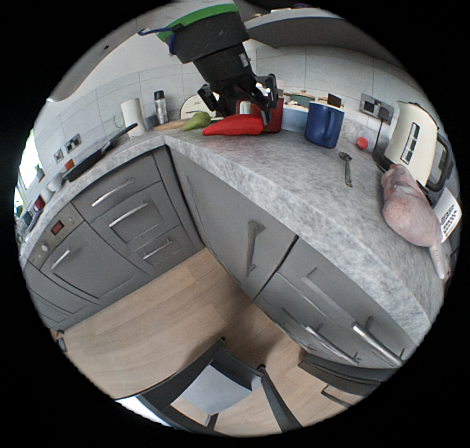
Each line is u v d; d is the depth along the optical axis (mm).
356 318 108
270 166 139
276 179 120
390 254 55
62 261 212
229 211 272
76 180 222
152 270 726
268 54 338
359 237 71
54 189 206
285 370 396
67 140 243
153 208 538
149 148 364
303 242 143
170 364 405
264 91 324
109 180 325
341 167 153
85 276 354
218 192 269
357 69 133
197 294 806
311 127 207
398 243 59
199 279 886
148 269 696
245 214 224
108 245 428
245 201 203
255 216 201
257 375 303
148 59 301
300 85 383
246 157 157
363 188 116
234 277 670
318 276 154
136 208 433
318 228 97
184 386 80
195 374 138
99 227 363
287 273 206
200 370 165
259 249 247
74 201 233
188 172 379
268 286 315
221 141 215
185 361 446
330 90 302
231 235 361
